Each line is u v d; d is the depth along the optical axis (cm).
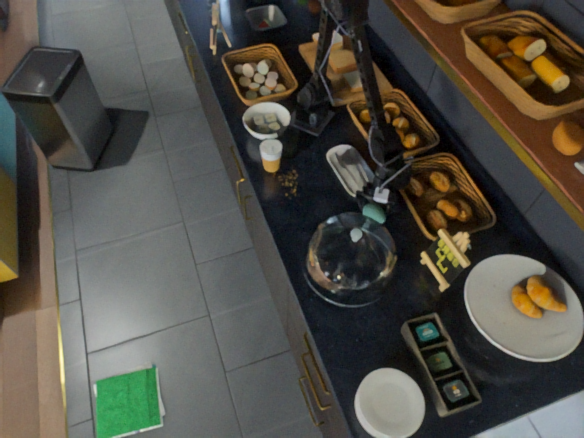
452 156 151.1
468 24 105.1
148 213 256.4
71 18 367.6
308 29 203.1
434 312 126.0
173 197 262.8
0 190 234.8
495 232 140.9
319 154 160.1
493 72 98.9
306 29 203.1
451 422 109.9
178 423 193.5
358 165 153.8
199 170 274.3
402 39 174.0
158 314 221.8
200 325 218.4
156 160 279.2
